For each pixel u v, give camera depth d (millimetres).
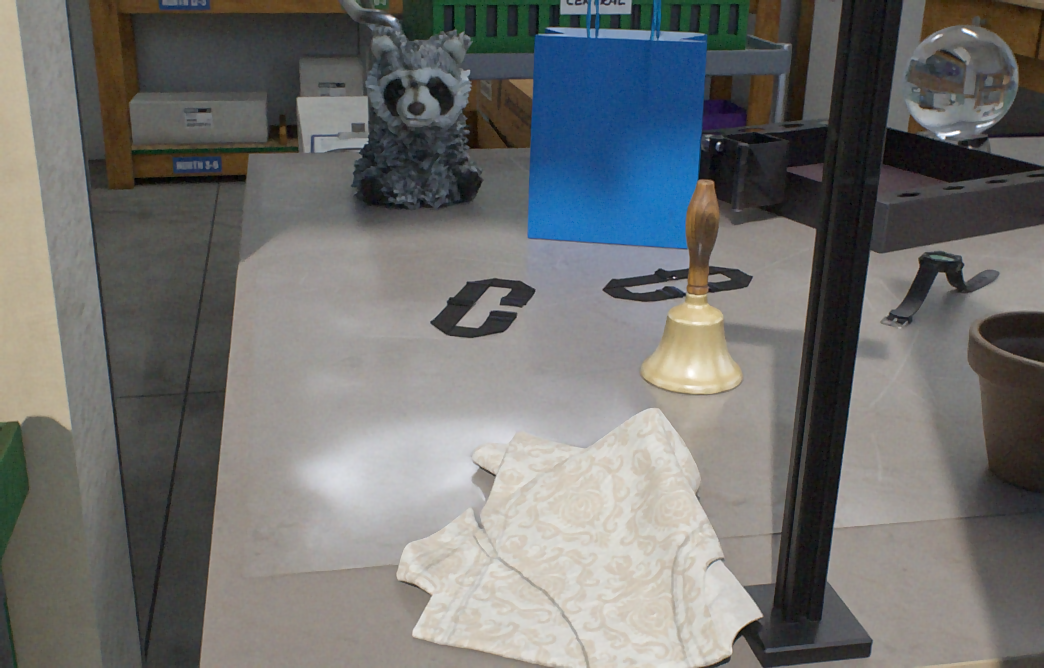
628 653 616
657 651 617
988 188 1347
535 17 1961
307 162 1635
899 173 1624
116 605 1102
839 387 585
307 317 1076
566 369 976
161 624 1939
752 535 738
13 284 882
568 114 1268
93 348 1051
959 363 1006
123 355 2988
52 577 974
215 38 4836
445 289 1155
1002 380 764
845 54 536
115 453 1144
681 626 621
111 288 3453
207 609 655
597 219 1299
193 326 3184
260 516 747
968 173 1555
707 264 933
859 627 631
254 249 1266
